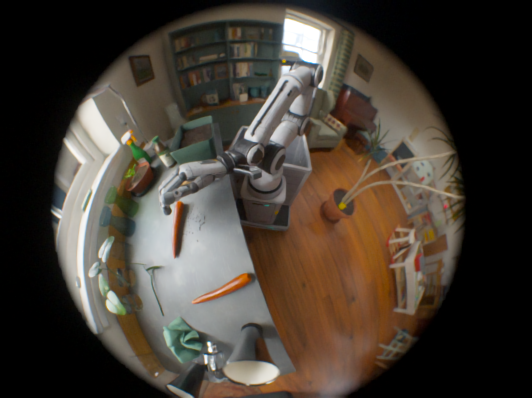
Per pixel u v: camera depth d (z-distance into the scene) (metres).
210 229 0.291
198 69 0.625
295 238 1.129
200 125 0.433
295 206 1.285
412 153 0.796
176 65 0.393
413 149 0.794
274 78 0.949
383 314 0.553
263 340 0.128
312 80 0.216
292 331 0.704
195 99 1.018
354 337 0.514
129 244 0.246
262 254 1.059
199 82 0.755
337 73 0.757
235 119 1.327
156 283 0.210
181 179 0.200
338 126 1.313
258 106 1.235
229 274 0.245
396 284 0.726
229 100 1.109
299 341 0.634
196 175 0.218
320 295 0.867
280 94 0.223
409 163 0.958
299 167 0.635
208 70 0.645
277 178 0.484
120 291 0.132
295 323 0.747
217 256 0.262
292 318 0.775
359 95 0.964
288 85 0.206
